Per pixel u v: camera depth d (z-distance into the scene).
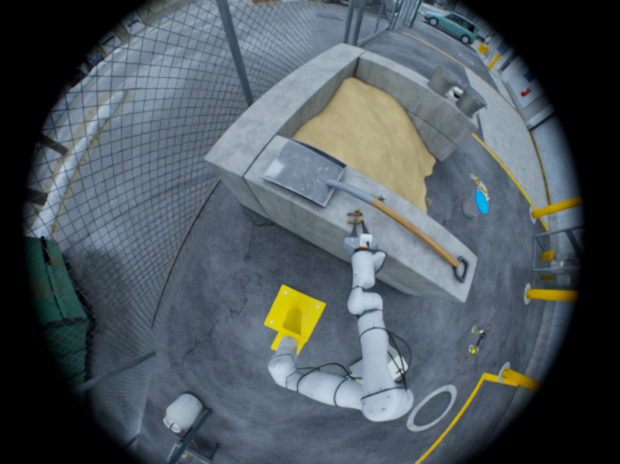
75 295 1.167
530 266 1.465
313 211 0.800
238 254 1.559
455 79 0.832
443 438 0.980
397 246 0.769
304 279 1.522
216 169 0.931
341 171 0.825
